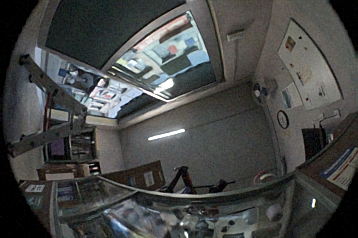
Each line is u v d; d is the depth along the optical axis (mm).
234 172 1866
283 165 1088
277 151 1421
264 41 888
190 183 735
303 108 611
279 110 1166
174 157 2523
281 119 1137
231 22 670
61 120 1394
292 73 642
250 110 1962
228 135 2084
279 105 1134
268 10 458
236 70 1528
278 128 1302
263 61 1167
